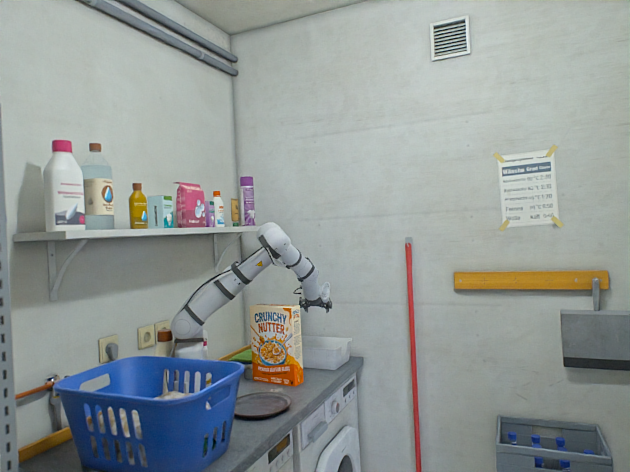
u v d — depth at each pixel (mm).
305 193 2311
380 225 2161
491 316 1975
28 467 1271
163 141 1970
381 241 2161
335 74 2237
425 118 2071
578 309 1846
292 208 2341
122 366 1500
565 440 1853
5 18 1382
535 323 1908
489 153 1968
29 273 1411
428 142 2068
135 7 1822
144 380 1512
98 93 1676
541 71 1884
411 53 2091
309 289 1949
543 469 1641
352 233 2216
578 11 1829
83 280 1582
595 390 1827
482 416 1996
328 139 2257
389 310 2151
